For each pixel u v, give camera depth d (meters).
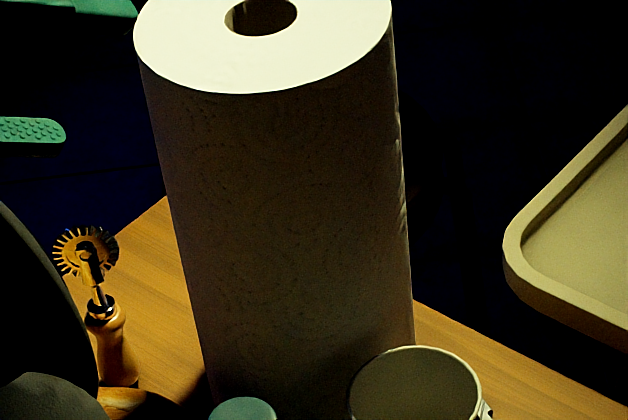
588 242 0.945
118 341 0.876
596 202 0.975
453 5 2.555
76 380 0.268
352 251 0.749
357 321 0.784
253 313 0.770
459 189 1.524
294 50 0.690
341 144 0.700
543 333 1.908
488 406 0.857
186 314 0.954
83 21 0.581
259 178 0.701
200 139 0.695
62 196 2.245
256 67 0.682
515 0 2.548
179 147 0.711
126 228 1.029
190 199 0.734
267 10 0.737
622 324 0.862
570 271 0.925
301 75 0.673
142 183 2.248
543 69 2.375
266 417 0.595
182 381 0.907
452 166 1.554
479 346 0.903
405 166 1.444
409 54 2.448
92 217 2.196
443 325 0.921
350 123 0.697
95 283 0.843
